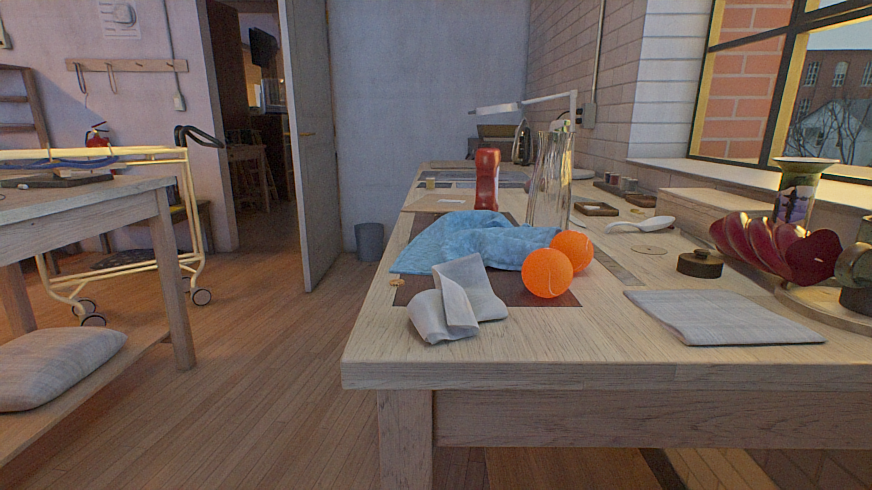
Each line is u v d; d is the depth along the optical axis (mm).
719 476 1040
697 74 1464
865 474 689
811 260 556
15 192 1376
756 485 920
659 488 1101
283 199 5994
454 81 3337
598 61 1818
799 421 503
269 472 1407
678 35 1429
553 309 539
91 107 3397
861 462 695
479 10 3196
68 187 1472
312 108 2844
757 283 627
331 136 3366
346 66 3307
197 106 3393
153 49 3276
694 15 1412
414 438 487
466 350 443
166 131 3448
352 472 1407
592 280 637
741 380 430
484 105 3387
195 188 3579
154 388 1845
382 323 501
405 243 825
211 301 2723
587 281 633
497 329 487
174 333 1924
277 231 4427
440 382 432
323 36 3115
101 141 3346
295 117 2524
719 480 1040
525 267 560
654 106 1493
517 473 1145
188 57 3292
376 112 3403
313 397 1784
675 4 1403
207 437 1561
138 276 3153
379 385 433
